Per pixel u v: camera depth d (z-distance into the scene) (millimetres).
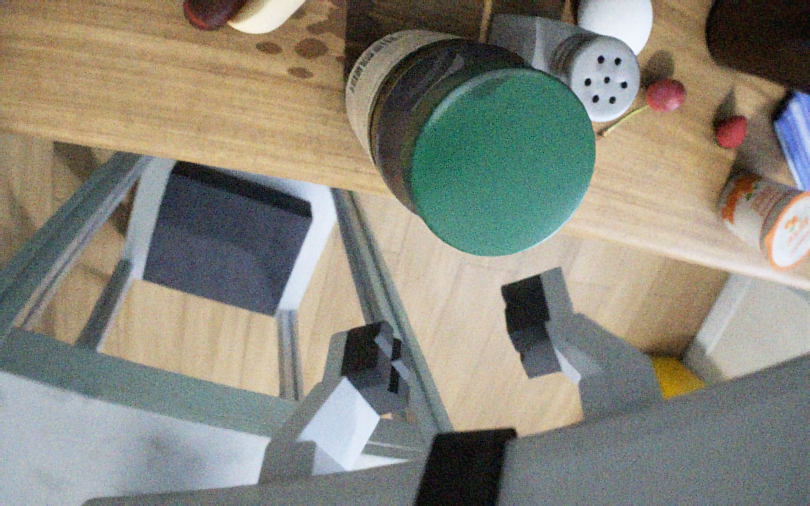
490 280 1482
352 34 267
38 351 318
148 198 997
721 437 61
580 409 1872
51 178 1052
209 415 352
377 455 397
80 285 1192
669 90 299
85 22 227
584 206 355
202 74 258
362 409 120
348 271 1361
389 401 122
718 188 379
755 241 349
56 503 347
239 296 1042
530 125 156
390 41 235
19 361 302
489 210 167
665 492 59
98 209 525
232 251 993
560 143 162
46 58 229
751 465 56
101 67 241
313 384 1512
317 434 109
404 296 1439
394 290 696
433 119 149
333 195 1049
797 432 56
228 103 269
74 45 231
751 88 342
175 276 987
